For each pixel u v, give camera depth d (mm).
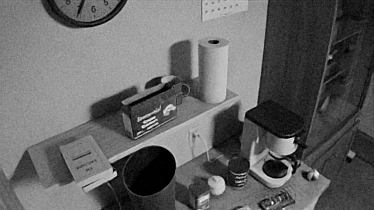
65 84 956
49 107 952
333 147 1918
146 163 1259
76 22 843
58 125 1003
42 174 850
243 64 1512
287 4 1330
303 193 1353
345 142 2135
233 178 1366
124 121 977
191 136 1492
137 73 1126
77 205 1217
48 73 900
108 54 1012
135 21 1021
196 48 1260
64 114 1001
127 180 1156
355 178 2543
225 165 1537
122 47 1035
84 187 784
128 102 970
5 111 853
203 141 1583
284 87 1540
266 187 1401
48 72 899
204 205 1294
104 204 1320
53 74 913
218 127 1613
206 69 1076
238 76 1529
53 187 818
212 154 1610
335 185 2498
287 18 1362
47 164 886
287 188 1281
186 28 1178
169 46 1165
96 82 1030
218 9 1230
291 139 1239
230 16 1302
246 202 1332
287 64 1469
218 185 1334
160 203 1080
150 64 1146
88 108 1055
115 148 949
